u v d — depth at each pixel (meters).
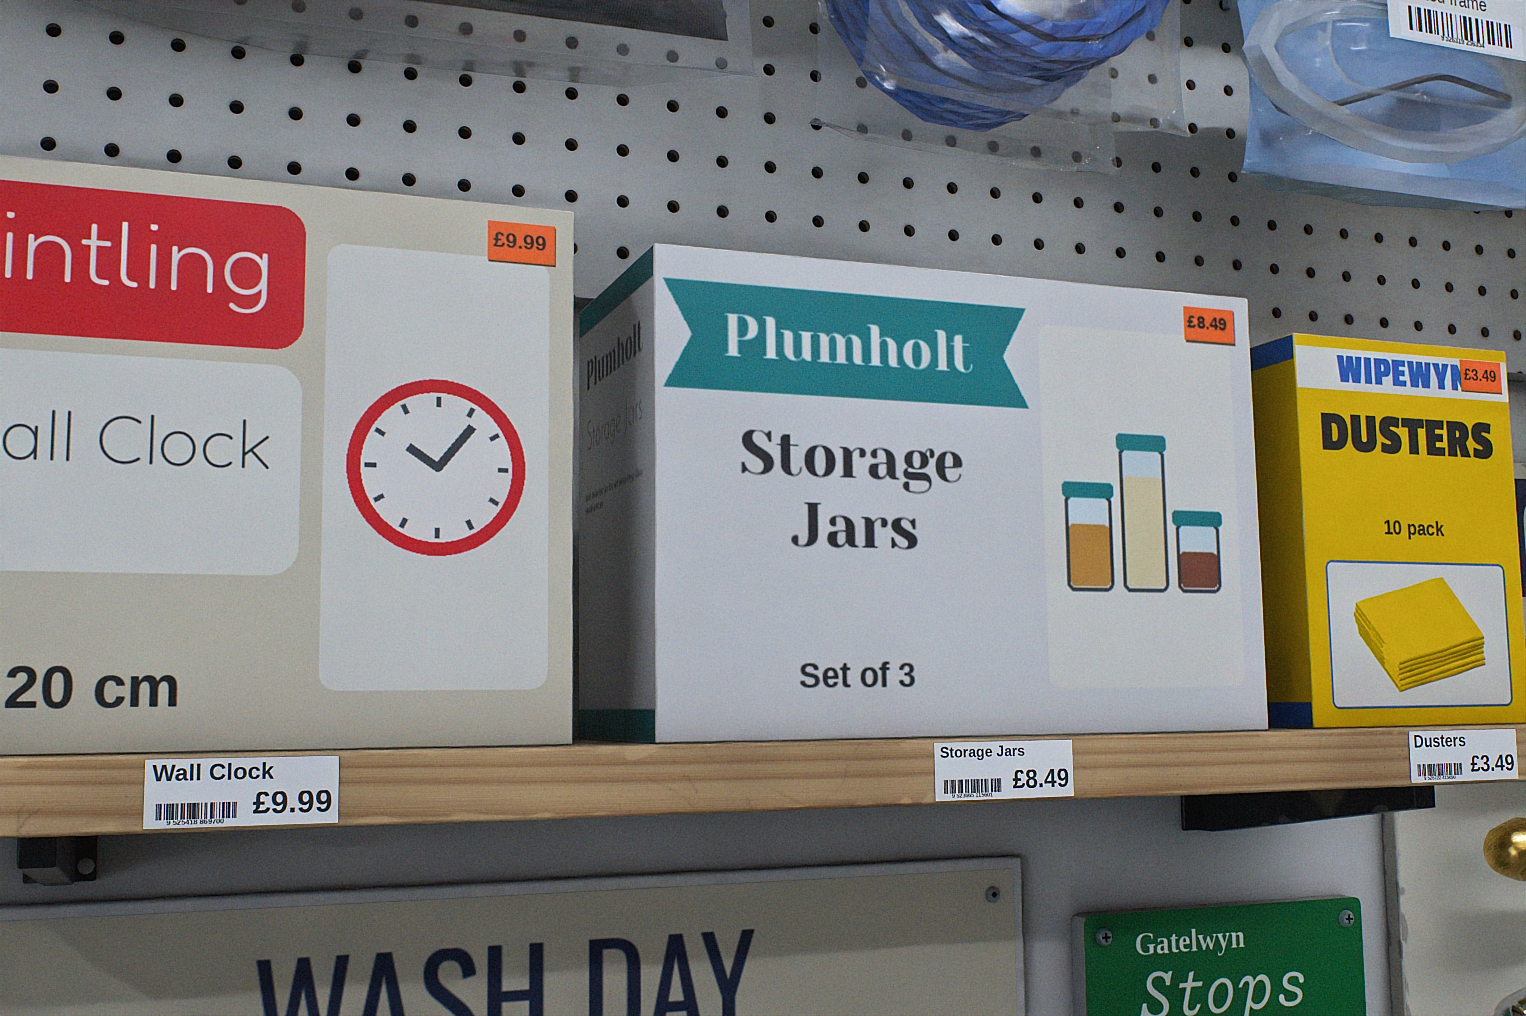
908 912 0.786
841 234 0.803
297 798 0.508
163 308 0.525
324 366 0.542
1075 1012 0.819
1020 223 0.841
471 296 0.563
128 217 0.525
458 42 0.744
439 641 0.545
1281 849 0.878
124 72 0.689
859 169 0.811
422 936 0.703
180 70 0.698
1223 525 0.660
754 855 0.770
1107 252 0.858
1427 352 0.723
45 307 0.512
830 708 0.589
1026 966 0.814
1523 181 0.815
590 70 0.766
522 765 0.535
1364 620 0.693
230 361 0.531
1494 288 0.954
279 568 0.529
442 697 0.544
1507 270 0.959
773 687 0.582
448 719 0.543
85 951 0.655
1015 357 0.634
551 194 0.751
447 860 0.719
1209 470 0.661
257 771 0.505
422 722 0.540
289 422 0.536
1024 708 0.618
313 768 0.511
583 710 0.660
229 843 0.687
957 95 0.678
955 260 0.825
